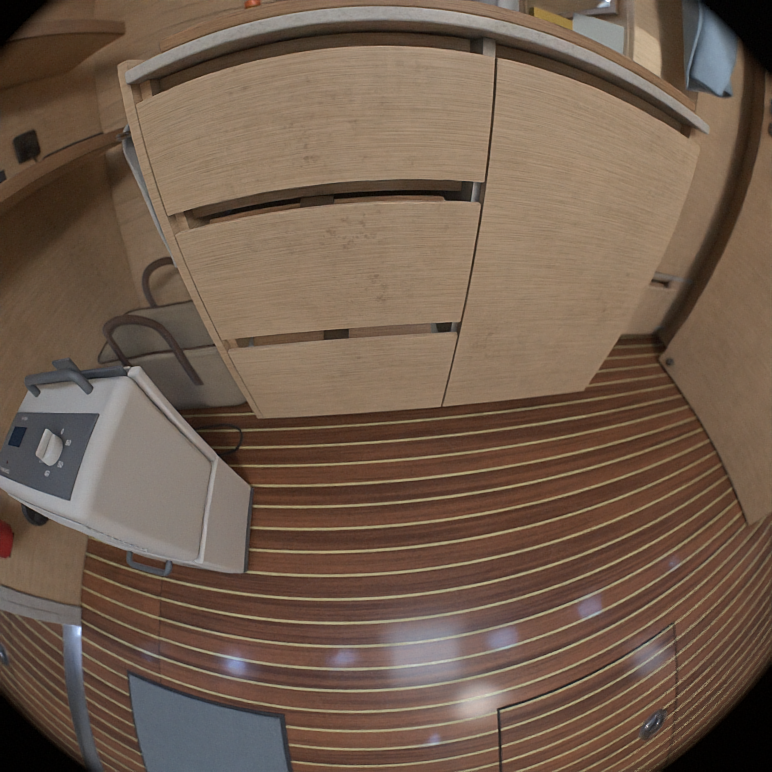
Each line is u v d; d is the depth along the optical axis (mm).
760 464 367
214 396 731
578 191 320
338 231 371
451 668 376
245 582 498
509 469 651
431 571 516
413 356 566
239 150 272
